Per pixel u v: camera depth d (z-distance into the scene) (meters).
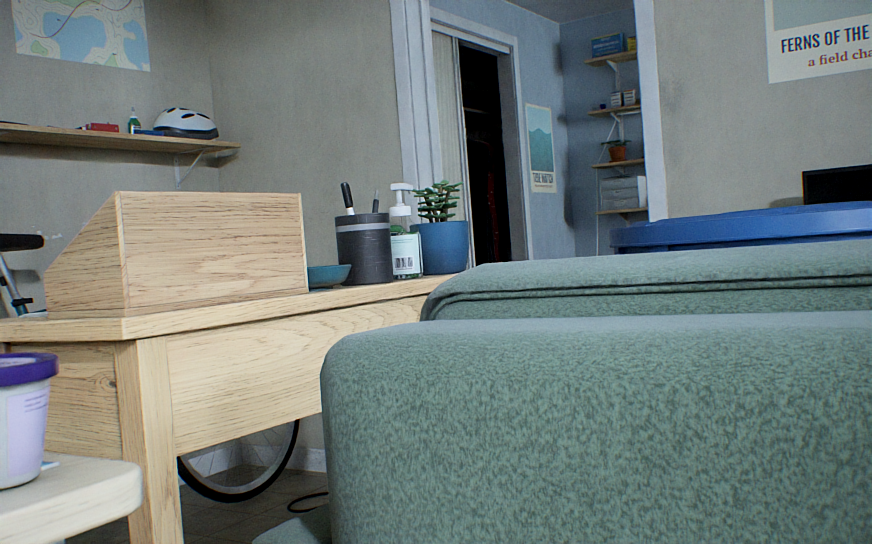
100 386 0.906
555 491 0.588
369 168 3.206
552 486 0.589
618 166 5.546
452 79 4.678
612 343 0.575
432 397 0.639
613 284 0.689
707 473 0.531
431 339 0.658
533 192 5.369
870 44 2.279
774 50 2.410
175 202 0.916
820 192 2.205
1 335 0.951
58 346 0.941
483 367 0.619
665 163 2.600
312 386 1.079
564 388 0.581
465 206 4.708
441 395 0.635
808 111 2.374
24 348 0.977
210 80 3.628
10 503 0.407
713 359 0.532
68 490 0.423
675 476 0.542
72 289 0.909
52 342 0.947
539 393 0.591
